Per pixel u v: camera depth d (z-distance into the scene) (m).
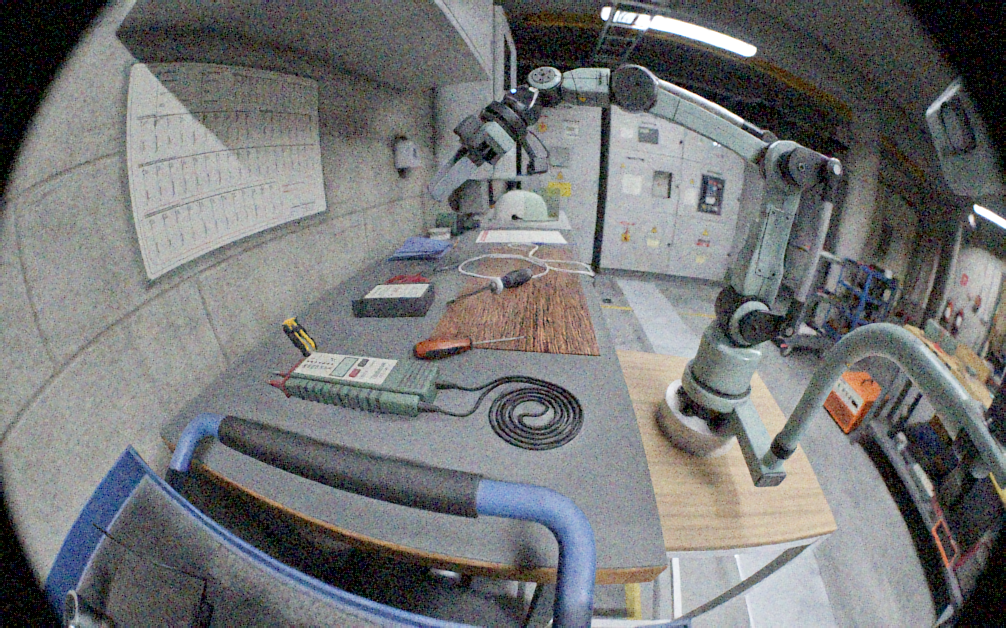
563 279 0.640
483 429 0.284
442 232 0.980
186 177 0.226
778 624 0.477
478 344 0.411
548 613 0.364
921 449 0.630
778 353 1.940
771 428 0.413
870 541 0.539
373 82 0.604
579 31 2.161
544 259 0.774
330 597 0.119
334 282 0.642
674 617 0.555
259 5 0.143
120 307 0.168
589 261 3.283
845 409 1.140
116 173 0.116
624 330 2.238
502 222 1.299
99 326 0.137
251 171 0.342
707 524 0.292
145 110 0.115
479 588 0.571
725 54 1.510
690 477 0.357
